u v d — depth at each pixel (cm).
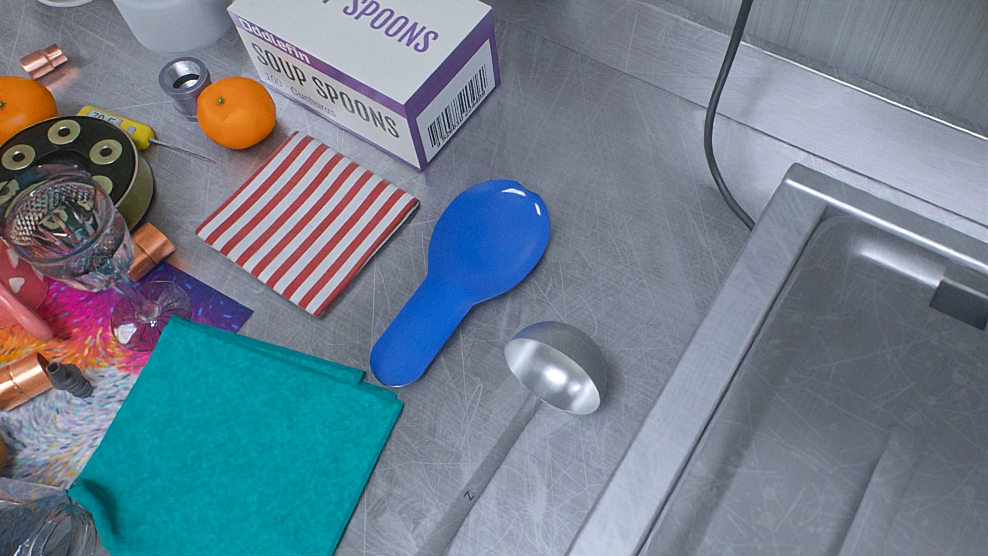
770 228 54.8
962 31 70.8
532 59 92.2
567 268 81.0
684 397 50.0
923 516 46.9
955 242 54.0
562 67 91.6
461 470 72.8
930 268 53.0
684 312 78.6
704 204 83.6
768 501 47.5
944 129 75.1
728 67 72.8
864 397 49.9
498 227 82.3
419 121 81.0
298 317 79.5
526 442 73.7
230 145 85.8
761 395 49.7
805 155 85.7
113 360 78.0
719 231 82.2
